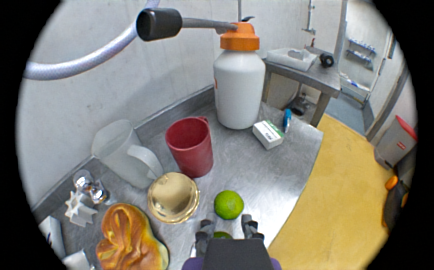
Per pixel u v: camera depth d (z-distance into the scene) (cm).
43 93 11.5
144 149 32.4
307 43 130.4
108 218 14.7
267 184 24.2
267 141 29.3
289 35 81.3
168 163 29.1
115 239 12.5
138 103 33.4
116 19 17.6
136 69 28.3
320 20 97.8
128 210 17.1
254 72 24.7
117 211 16.2
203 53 40.8
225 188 24.3
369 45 138.8
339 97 209.7
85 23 12.8
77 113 20.7
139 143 32.7
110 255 10.6
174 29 9.5
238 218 19.9
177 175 19.7
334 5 70.6
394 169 70.9
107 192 20.7
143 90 32.8
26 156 9.4
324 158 111.7
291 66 47.9
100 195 17.6
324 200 81.2
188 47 35.7
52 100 14.1
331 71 51.9
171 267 13.5
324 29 101.5
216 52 44.4
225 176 26.3
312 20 105.5
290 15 68.0
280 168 26.5
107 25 17.0
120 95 28.3
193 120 25.5
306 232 66.6
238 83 26.2
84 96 20.8
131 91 30.2
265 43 63.5
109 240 12.4
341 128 141.6
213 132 35.8
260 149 30.7
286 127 34.4
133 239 13.3
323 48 118.1
